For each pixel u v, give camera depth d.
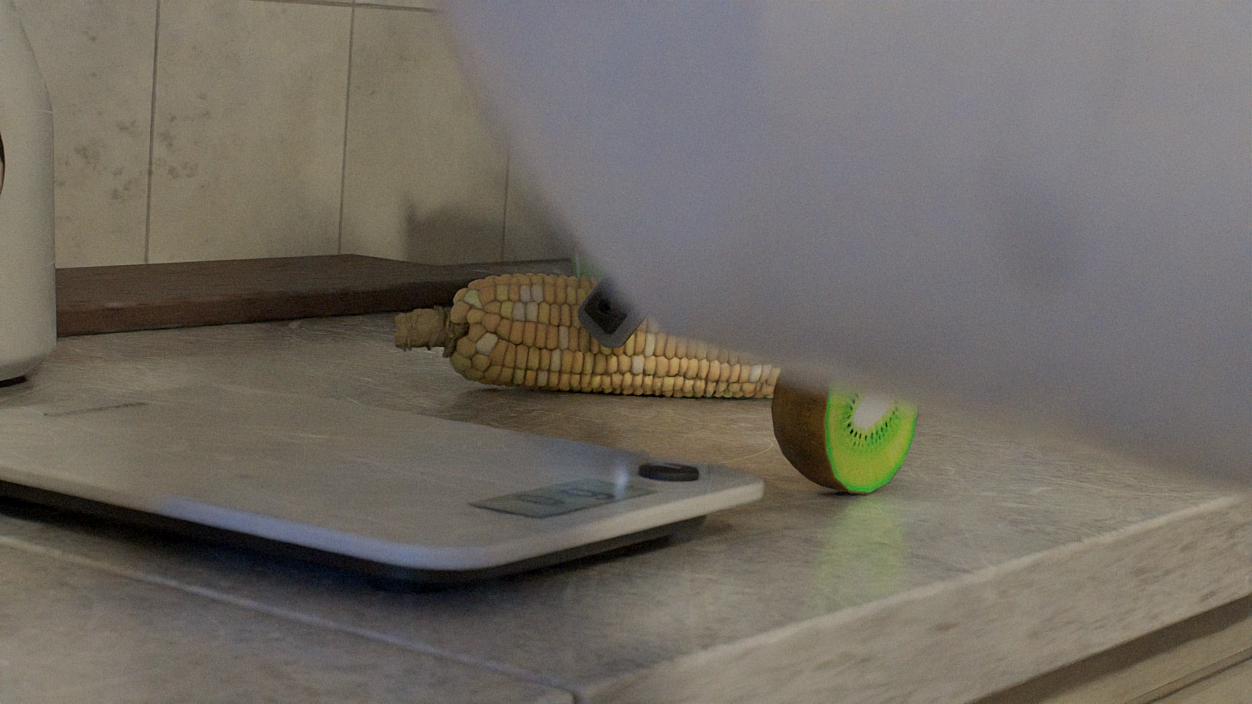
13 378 0.958
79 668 0.552
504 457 0.754
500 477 0.721
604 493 0.705
